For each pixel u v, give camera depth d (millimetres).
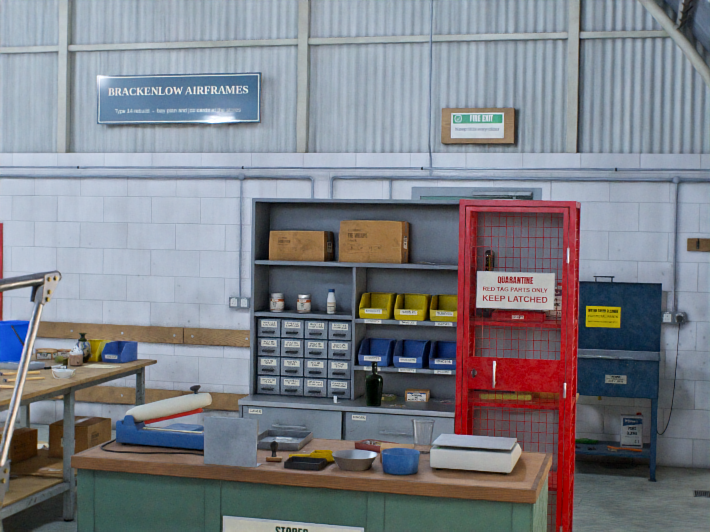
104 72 9852
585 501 7502
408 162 9088
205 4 9606
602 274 8732
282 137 9452
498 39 8928
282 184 9357
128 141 9816
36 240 9936
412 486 3821
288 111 9449
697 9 7762
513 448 4029
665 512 7230
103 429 7534
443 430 5600
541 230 5858
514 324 5531
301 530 3955
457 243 5969
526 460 4201
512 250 5898
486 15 9005
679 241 8582
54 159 9871
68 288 9871
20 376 2309
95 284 9805
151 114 9629
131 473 4116
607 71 8787
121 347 7822
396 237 5821
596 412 8771
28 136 10060
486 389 5952
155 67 9734
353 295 5872
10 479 6723
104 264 9778
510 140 8899
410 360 5808
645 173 8631
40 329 9915
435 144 9131
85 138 9903
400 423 5653
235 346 9467
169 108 9586
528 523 3758
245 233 9449
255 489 3998
